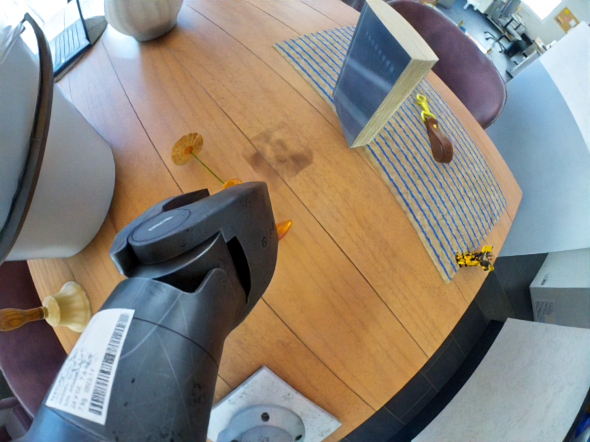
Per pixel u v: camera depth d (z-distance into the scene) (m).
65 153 0.142
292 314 0.262
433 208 0.313
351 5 0.599
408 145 0.328
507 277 1.203
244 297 0.137
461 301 0.297
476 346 1.051
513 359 0.721
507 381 0.648
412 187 0.314
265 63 0.329
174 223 0.103
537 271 1.283
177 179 0.272
